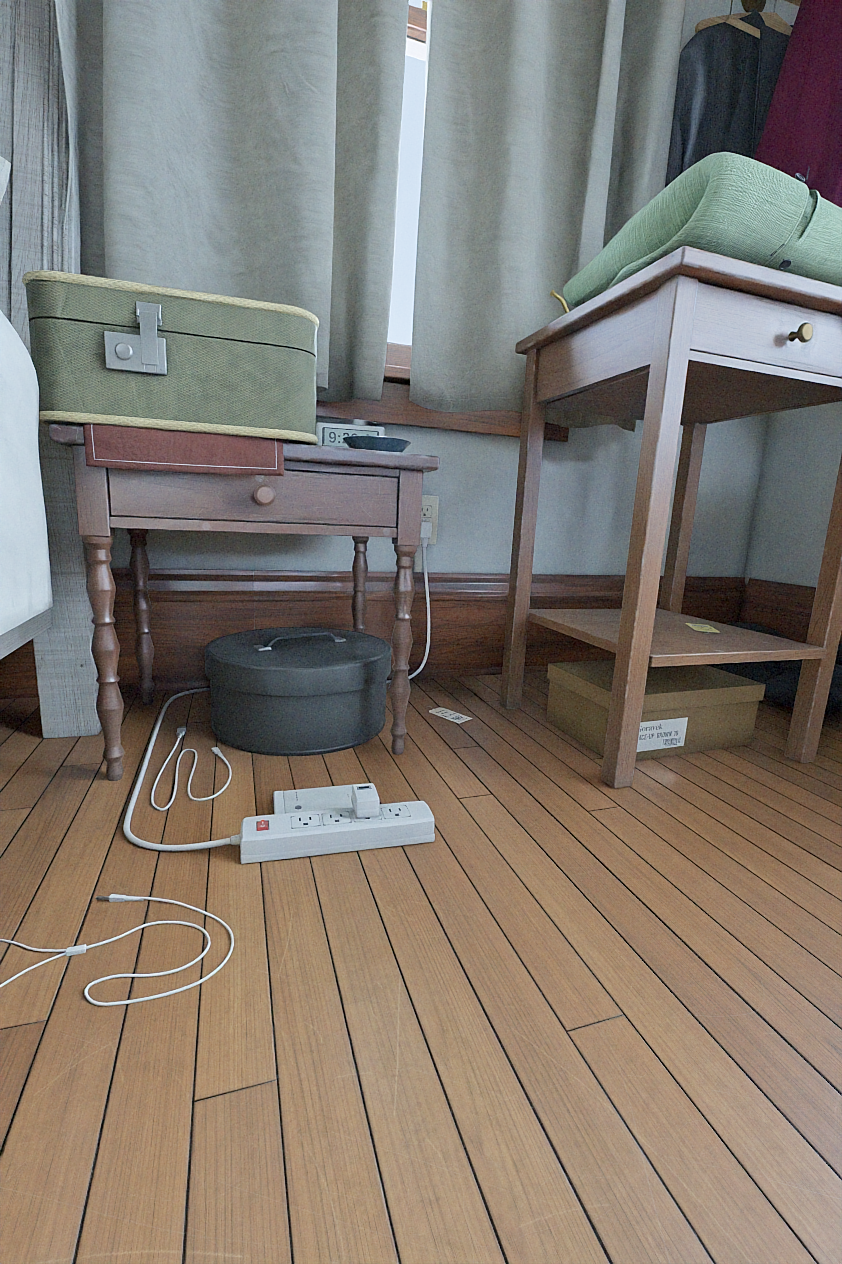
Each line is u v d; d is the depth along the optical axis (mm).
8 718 1047
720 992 502
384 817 704
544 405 1110
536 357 1084
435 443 1352
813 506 1533
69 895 586
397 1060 425
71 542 915
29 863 633
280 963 512
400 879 639
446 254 1170
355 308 1095
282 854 660
